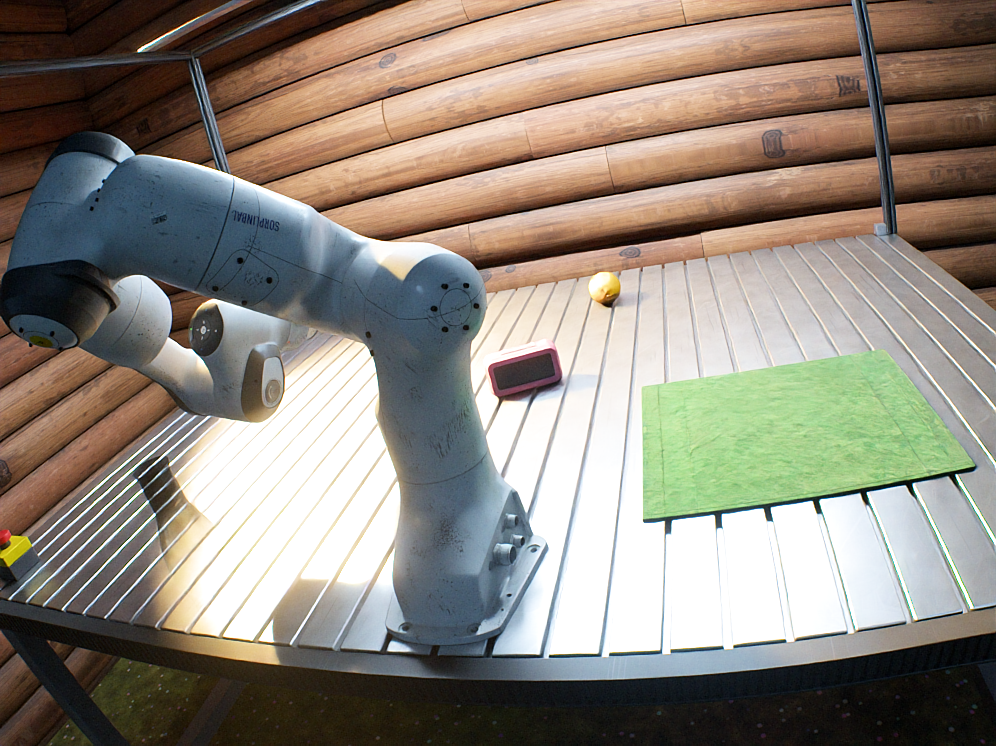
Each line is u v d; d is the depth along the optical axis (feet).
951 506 1.976
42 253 1.486
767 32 5.167
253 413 2.759
